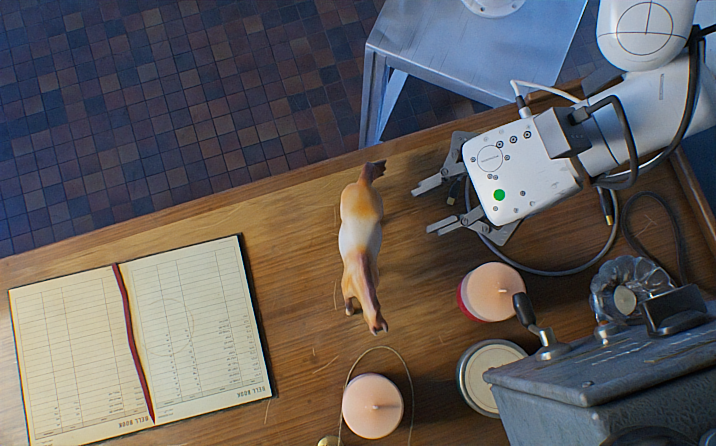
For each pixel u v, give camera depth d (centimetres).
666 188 87.2
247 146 181.2
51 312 81.3
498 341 78.5
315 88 185.2
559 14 112.1
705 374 39.0
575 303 83.7
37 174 178.4
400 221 85.6
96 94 183.7
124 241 84.4
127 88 184.2
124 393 79.5
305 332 82.3
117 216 176.3
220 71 185.8
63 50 186.3
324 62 187.0
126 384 79.8
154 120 182.3
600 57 188.8
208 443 79.3
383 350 82.0
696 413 38.3
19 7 189.0
